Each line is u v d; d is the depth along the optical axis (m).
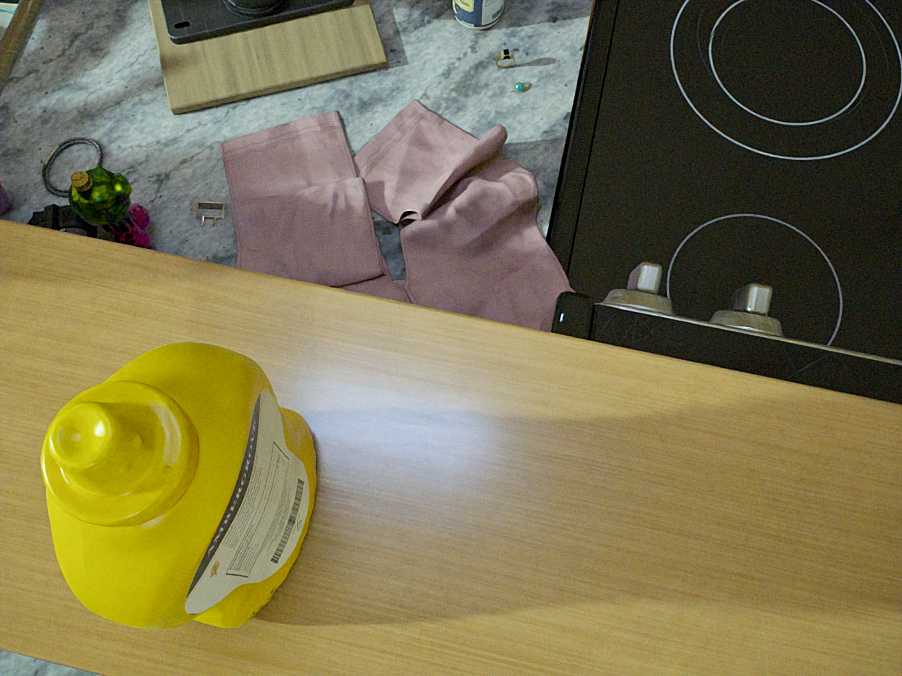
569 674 0.372
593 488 0.398
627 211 0.777
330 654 0.375
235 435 0.257
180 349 0.276
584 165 0.788
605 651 0.375
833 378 0.450
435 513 0.394
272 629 0.378
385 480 0.399
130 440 0.218
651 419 0.409
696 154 0.795
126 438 0.217
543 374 0.416
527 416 0.409
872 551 0.389
